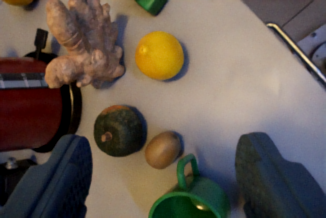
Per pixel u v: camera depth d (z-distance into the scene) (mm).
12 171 389
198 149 307
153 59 251
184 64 305
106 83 360
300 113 252
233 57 278
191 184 243
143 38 261
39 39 359
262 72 266
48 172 79
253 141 95
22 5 391
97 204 391
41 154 441
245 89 276
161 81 321
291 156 260
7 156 492
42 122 334
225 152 293
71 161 89
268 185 74
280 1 1004
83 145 103
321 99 242
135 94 340
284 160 82
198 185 241
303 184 70
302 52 332
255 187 88
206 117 299
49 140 373
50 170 80
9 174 382
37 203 68
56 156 89
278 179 74
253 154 92
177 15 303
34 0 414
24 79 311
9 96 287
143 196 350
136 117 313
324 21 939
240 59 275
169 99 318
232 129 287
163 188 334
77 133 395
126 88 345
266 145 91
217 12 281
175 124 318
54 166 82
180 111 313
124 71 344
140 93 336
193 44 297
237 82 279
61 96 358
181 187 232
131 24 333
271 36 258
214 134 297
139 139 314
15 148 329
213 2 281
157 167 290
